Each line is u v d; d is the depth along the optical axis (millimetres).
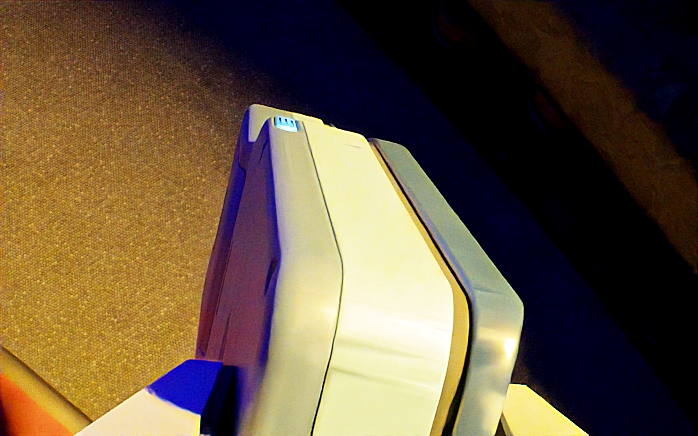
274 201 167
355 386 132
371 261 142
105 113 1137
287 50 1249
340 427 133
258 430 132
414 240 160
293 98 1225
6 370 480
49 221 1064
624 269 1187
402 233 163
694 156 850
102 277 1060
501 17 926
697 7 861
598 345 1220
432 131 1268
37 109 1111
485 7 933
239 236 232
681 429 1209
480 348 136
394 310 135
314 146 216
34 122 1103
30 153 1087
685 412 1207
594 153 938
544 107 1247
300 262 135
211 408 145
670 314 1220
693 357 1206
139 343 1045
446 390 136
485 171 1269
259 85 1217
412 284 139
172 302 1075
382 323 133
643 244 1145
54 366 1004
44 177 1082
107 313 1046
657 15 854
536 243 1250
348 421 133
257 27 1249
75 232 1070
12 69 1119
